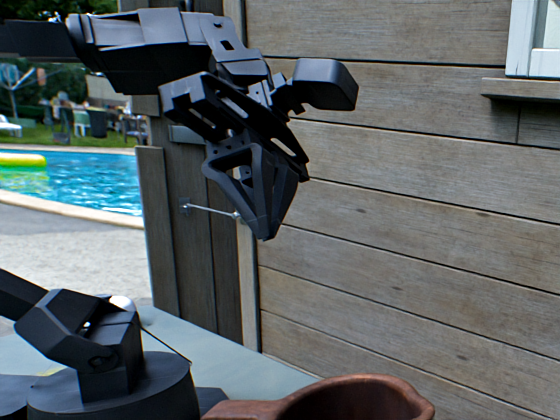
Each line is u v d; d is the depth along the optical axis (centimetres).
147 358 48.8
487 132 72.1
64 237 333.4
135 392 42.8
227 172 113.7
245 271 105.1
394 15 75.4
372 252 87.9
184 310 113.7
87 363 39.1
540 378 76.8
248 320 108.4
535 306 74.3
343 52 81.6
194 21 39.7
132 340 44.5
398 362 91.0
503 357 79.3
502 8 67.0
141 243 342.5
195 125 34.5
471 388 84.3
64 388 42.0
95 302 44.3
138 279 271.4
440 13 71.6
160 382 44.8
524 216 72.0
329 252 93.2
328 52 83.1
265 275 104.2
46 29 34.2
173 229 107.5
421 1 72.7
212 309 118.8
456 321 82.2
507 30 67.3
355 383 34.3
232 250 119.2
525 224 72.2
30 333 37.6
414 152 79.0
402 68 76.8
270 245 101.1
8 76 1246.2
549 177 68.9
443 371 86.1
